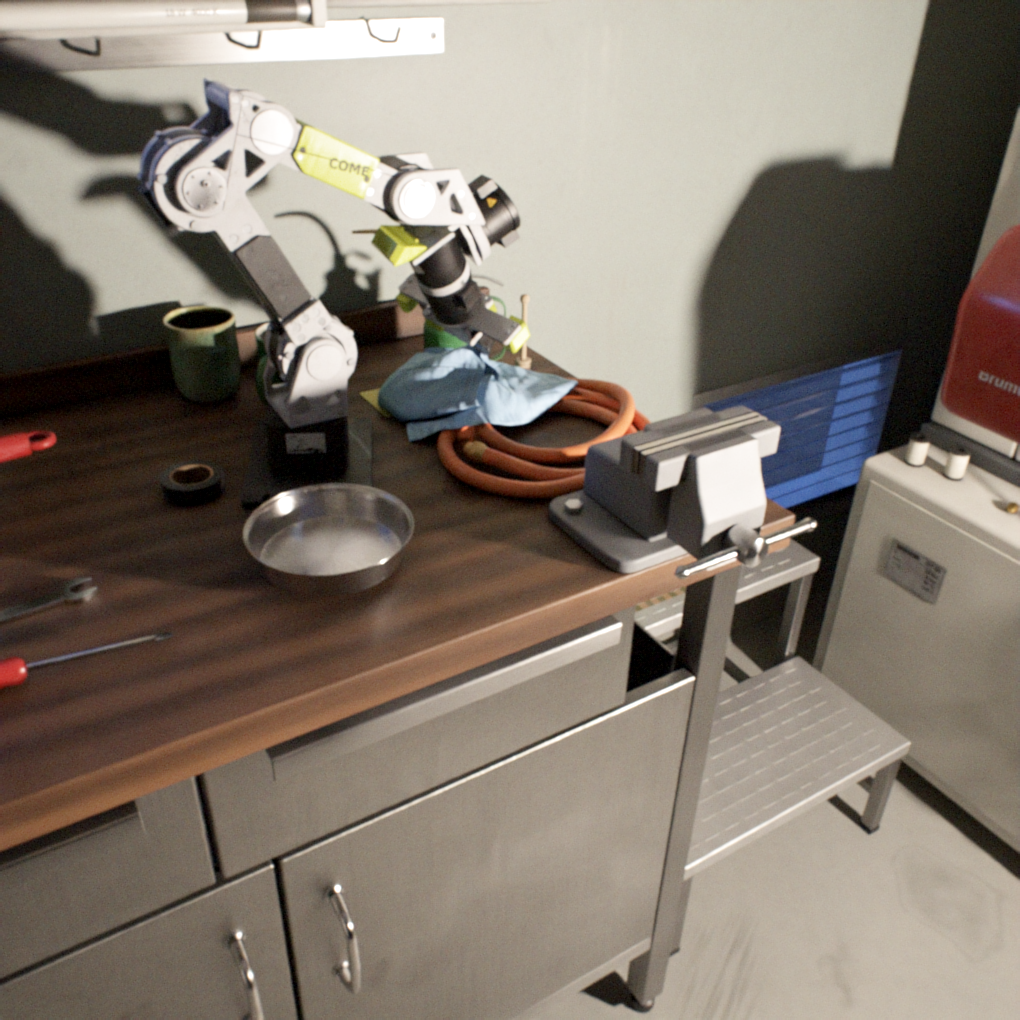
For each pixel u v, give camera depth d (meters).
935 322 2.074
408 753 0.892
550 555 0.919
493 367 1.157
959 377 1.346
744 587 1.632
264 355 1.099
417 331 1.364
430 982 1.093
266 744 0.752
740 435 0.865
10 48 0.980
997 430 1.330
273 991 0.949
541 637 0.869
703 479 0.836
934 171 1.841
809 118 1.609
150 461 1.047
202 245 1.178
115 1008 0.842
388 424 1.136
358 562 0.879
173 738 0.708
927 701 1.739
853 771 1.586
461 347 1.149
